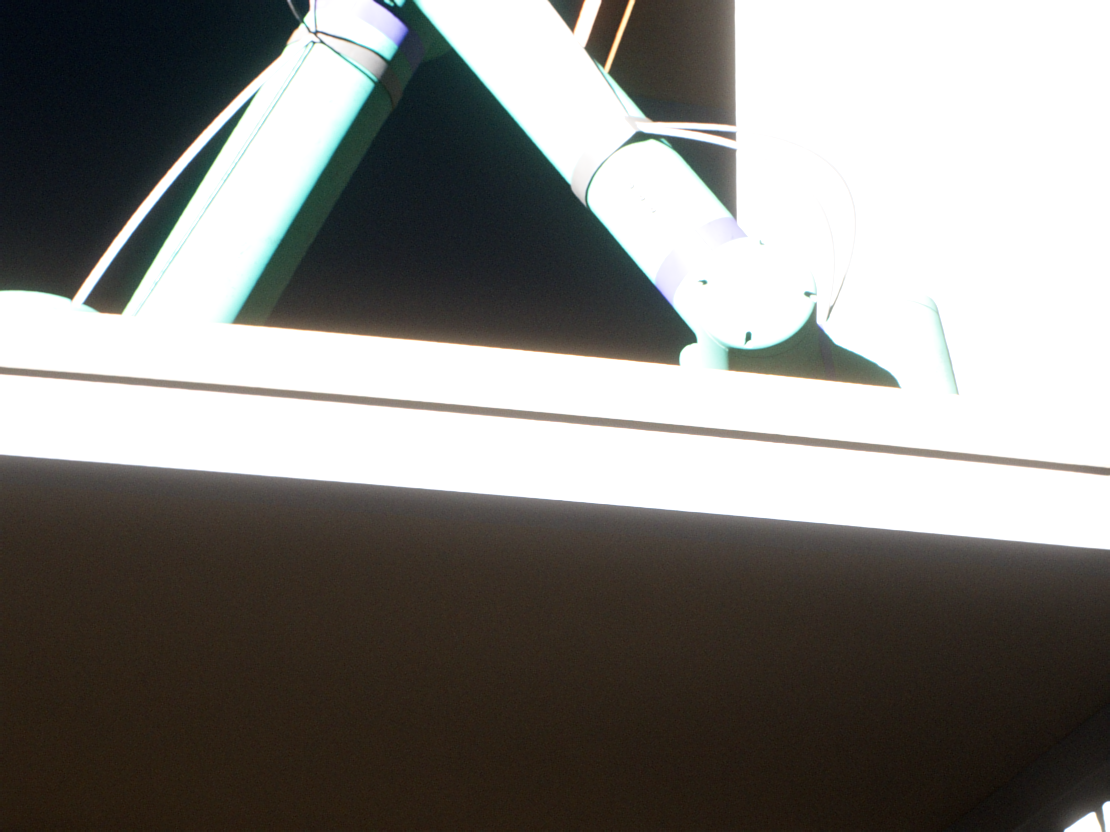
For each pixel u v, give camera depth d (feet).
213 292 6.855
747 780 6.618
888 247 9.964
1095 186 7.781
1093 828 7.366
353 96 7.096
